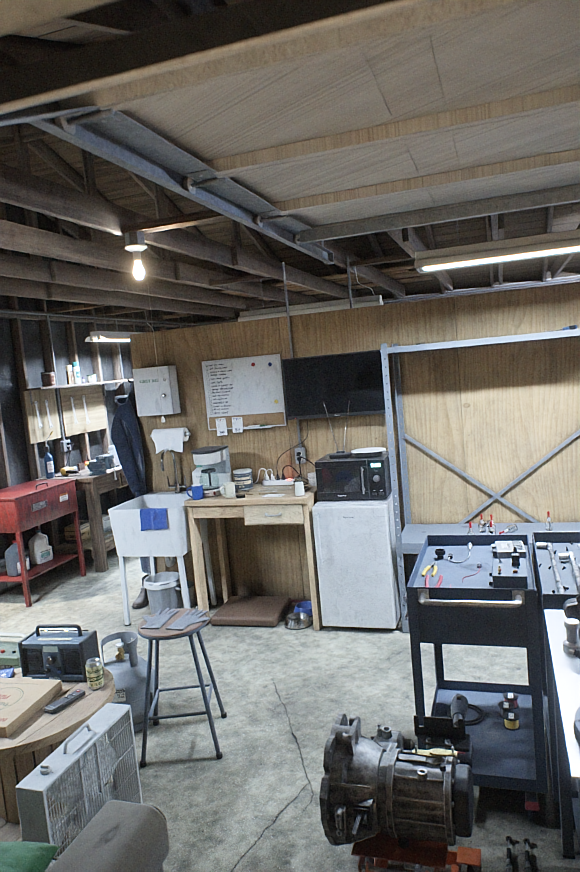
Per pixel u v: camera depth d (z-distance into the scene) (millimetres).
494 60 1255
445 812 1754
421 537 4154
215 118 1415
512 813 2461
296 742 3052
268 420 4754
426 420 4416
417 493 4497
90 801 2231
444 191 2301
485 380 4267
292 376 4541
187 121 1417
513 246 3057
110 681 2818
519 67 1298
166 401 4856
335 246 4981
